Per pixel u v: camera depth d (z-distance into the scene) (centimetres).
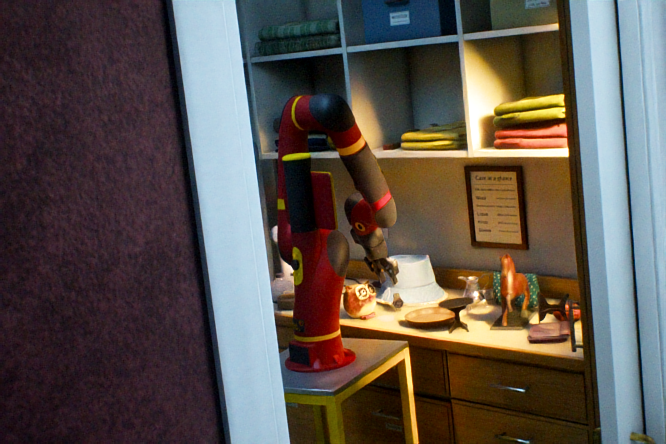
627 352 183.8
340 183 418.3
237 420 113.8
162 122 107.1
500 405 313.3
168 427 109.0
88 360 102.0
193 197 110.1
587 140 175.8
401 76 379.5
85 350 101.7
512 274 326.5
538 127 317.6
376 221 328.4
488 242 370.2
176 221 108.8
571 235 347.1
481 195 369.1
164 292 108.1
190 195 110.0
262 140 399.8
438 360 326.8
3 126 94.8
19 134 96.0
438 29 332.0
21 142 96.1
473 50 327.5
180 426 110.1
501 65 338.1
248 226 114.2
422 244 394.0
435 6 331.1
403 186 395.1
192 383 111.0
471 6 326.0
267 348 117.2
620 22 176.0
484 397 316.5
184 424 110.5
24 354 97.1
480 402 318.5
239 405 113.9
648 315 182.9
